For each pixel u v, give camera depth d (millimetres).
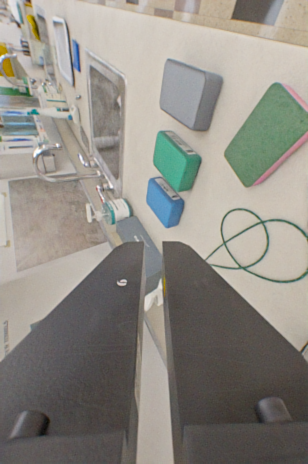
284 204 242
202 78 256
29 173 921
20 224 725
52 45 1152
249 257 307
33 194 851
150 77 418
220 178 319
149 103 445
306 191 218
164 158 378
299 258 242
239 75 252
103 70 621
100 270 73
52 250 679
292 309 266
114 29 502
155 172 497
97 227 801
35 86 1525
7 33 3722
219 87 273
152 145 478
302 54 193
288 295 266
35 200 828
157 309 599
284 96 189
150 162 506
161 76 386
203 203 369
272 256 272
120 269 73
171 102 321
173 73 301
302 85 198
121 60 510
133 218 670
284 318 280
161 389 480
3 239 665
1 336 389
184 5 1272
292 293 260
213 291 63
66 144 1191
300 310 256
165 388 483
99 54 624
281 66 210
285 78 209
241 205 297
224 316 54
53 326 50
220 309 56
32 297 453
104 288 64
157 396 469
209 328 50
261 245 283
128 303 58
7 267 603
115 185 798
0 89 1614
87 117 925
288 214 240
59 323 51
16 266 611
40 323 51
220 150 306
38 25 1494
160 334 550
